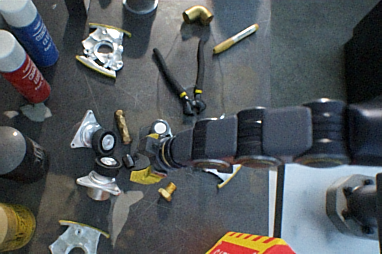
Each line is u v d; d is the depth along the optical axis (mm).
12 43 523
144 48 756
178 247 631
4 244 513
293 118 260
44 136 686
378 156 233
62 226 635
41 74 658
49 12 775
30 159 565
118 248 626
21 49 552
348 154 241
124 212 646
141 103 716
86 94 717
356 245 743
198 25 780
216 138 305
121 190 659
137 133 695
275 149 261
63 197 651
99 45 751
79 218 640
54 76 727
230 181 672
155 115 709
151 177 428
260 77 745
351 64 1706
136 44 759
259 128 276
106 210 646
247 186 671
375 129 229
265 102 727
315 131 249
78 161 673
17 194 649
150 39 764
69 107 707
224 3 801
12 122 692
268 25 787
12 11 542
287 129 260
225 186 669
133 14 769
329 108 248
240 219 651
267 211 657
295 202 766
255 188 670
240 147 283
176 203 655
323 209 764
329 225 754
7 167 525
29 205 644
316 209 763
